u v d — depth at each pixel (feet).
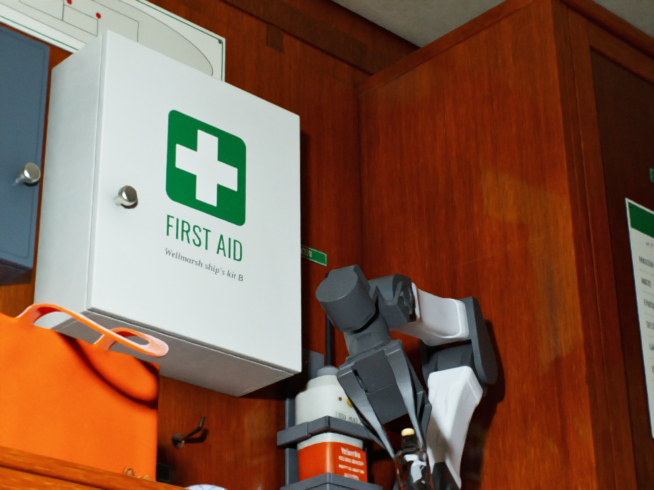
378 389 5.848
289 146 7.426
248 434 7.230
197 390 7.096
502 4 8.005
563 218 7.246
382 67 9.027
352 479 7.093
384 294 6.203
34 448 5.228
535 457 6.938
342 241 8.184
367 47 8.989
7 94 6.564
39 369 5.351
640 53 8.257
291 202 7.299
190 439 6.966
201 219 6.835
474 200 7.741
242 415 7.244
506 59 7.875
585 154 7.497
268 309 6.943
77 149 6.708
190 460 6.924
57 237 6.608
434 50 8.310
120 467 5.488
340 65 8.775
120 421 5.565
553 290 7.158
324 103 8.471
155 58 6.974
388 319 6.200
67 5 7.319
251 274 6.941
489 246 7.563
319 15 8.794
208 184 6.941
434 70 8.280
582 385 6.858
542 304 7.184
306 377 7.597
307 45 8.623
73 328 6.437
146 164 6.709
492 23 8.032
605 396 6.911
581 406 6.826
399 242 8.076
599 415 6.830
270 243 7.100
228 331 6.719
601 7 8.049
